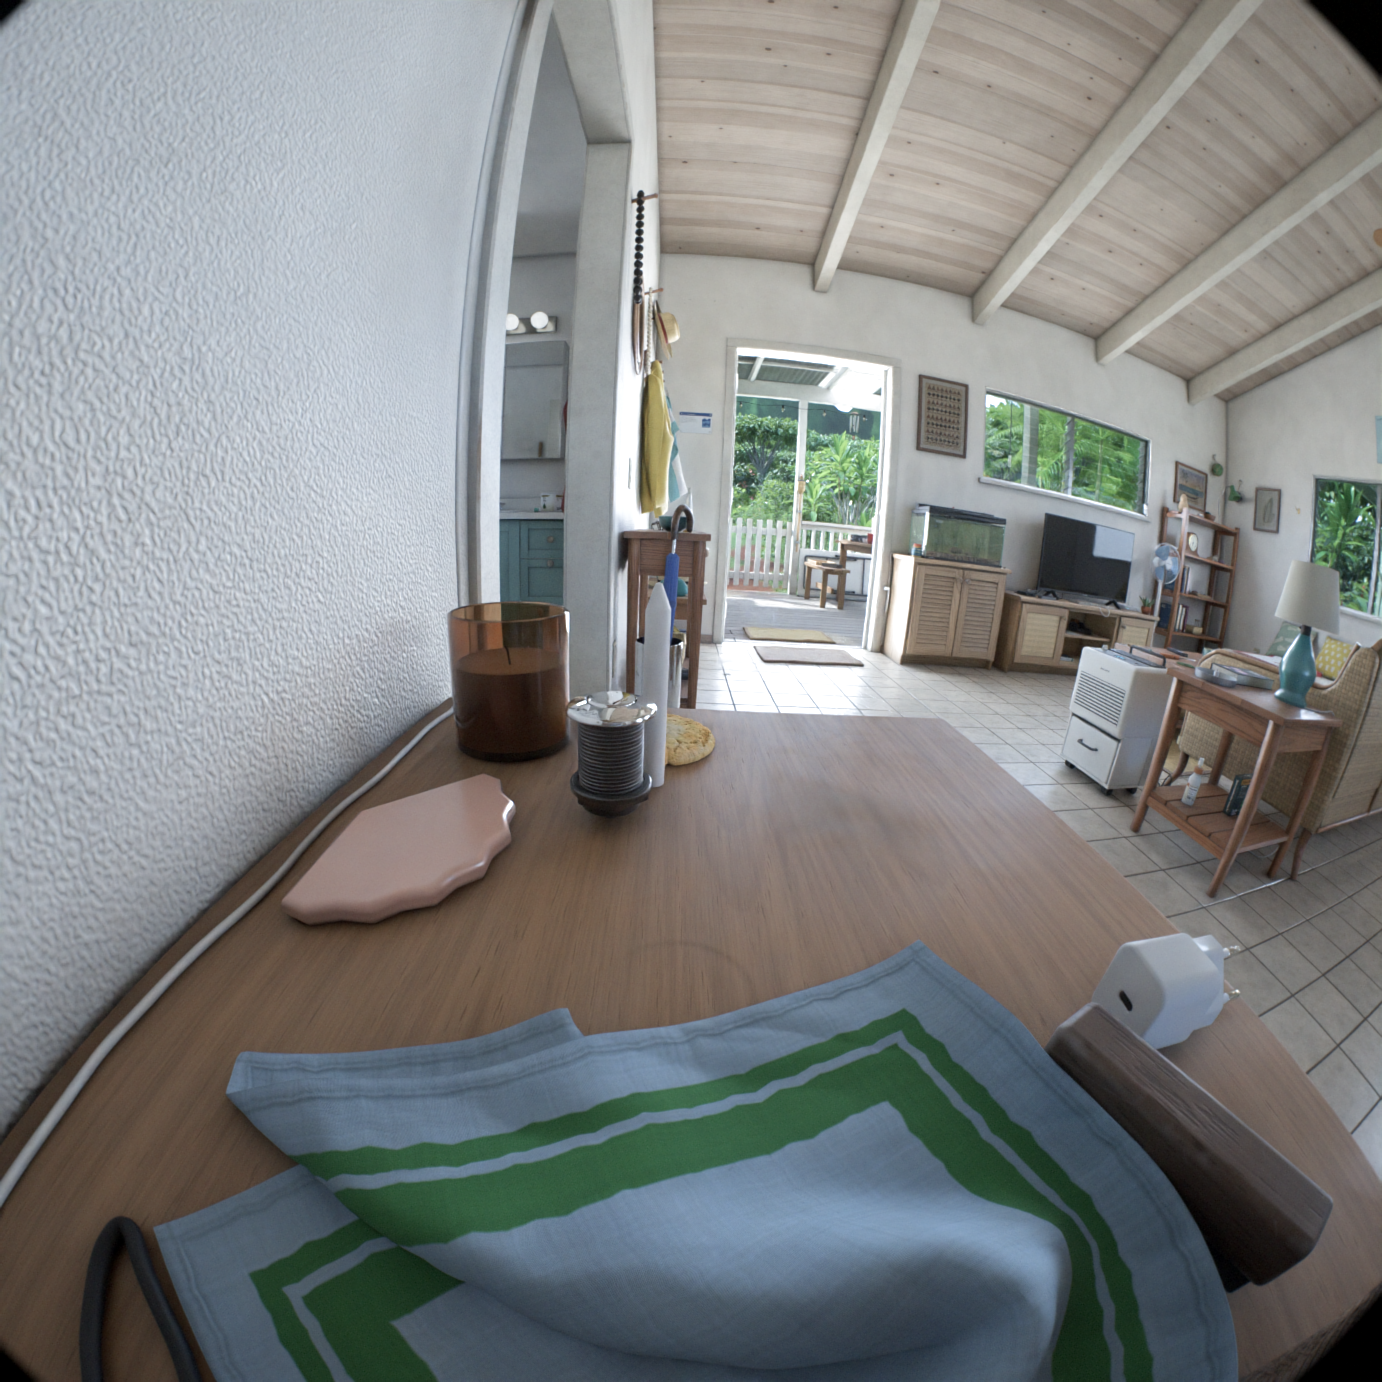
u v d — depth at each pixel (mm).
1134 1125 74
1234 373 2365
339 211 197
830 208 2404
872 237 2592
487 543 504
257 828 213
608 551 1517
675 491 3074
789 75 1480
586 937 191
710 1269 65
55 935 92
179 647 164
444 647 447
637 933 195
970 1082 120
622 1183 90
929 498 3429
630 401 1860
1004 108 1333
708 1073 133
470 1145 97
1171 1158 60
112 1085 80
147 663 147
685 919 204
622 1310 58
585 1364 52
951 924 195
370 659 325
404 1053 129
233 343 161
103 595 123
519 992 162
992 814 282
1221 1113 60
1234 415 2863
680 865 239
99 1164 54
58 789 104
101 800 123
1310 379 1859
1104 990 134
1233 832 943
